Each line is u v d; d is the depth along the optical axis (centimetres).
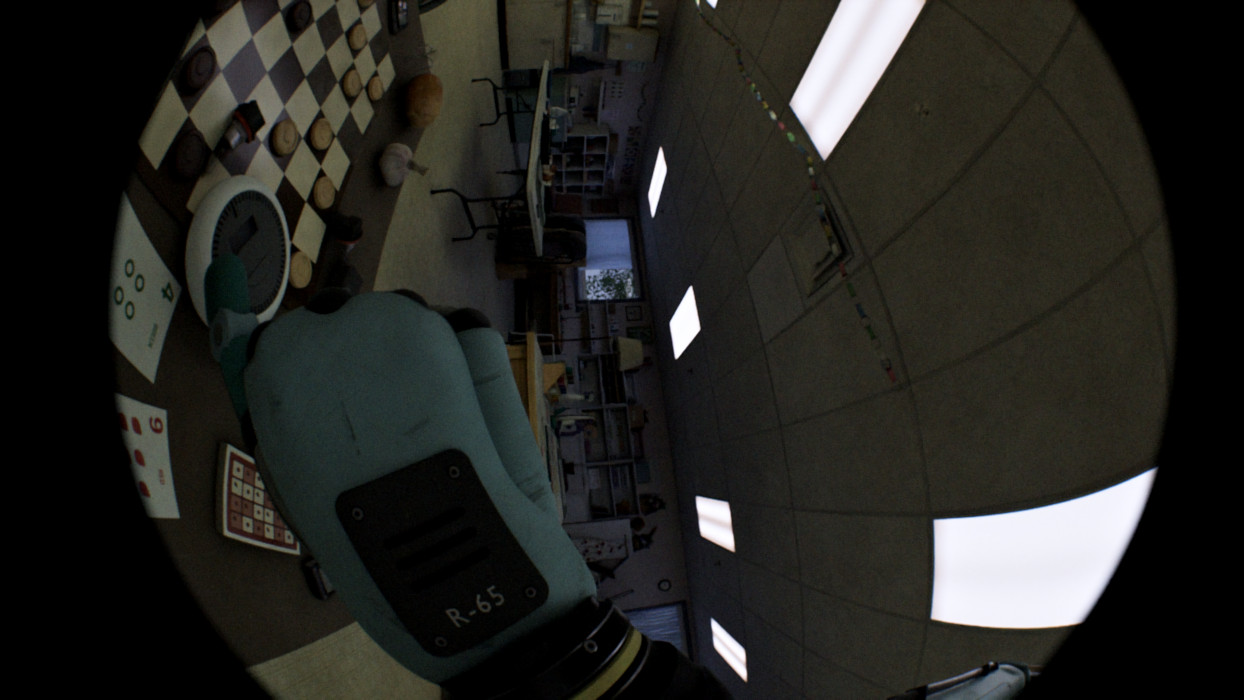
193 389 7.8
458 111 244.6
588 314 624.5
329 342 5.9
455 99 232.1
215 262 5.1
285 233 16.3
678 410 500.0
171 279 6.0
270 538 10.8
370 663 55.0
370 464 5.4
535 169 222.8
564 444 495.5
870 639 110.5
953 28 66.3
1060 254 53.0
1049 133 45.3
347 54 21.0
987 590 57.7
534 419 132.9
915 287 123.4
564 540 8.1
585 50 425.7
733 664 275.0
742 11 221.1
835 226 178.8
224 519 6.9
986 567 64.0
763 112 227.3
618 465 528.9
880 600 116.2
